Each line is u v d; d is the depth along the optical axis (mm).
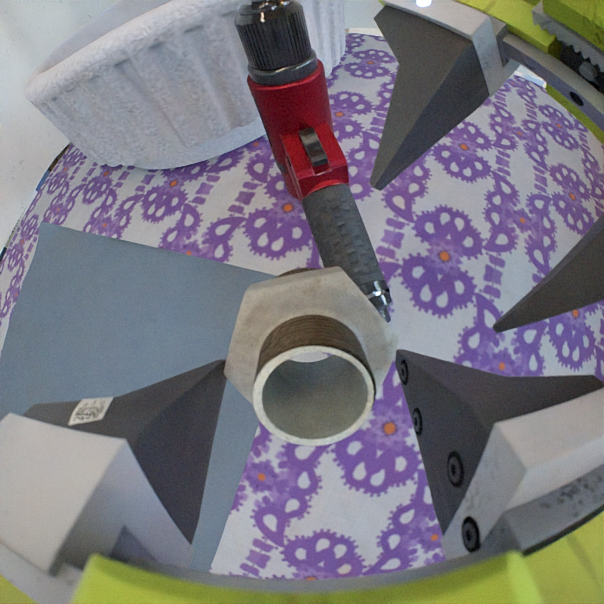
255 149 299
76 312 274
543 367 191
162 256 273
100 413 51
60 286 290
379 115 292
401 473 188
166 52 150
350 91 313
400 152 87
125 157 245
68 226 321
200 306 251
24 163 339
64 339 266
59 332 271
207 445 77
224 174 294
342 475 195
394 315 225
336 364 127
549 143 254
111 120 191
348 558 172
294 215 264
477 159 258
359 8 337
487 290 218
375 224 250
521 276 216
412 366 83
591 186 229
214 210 280
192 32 143
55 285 293
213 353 236
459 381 61
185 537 52
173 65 163
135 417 51
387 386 210
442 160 262
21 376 264
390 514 179
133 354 247
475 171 253
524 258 220
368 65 330
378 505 183
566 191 232
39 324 281
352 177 269
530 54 51
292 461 203
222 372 99
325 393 99
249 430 214
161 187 305
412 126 78
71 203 336
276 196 274
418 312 222
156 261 273
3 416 252
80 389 245
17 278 318
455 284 224
